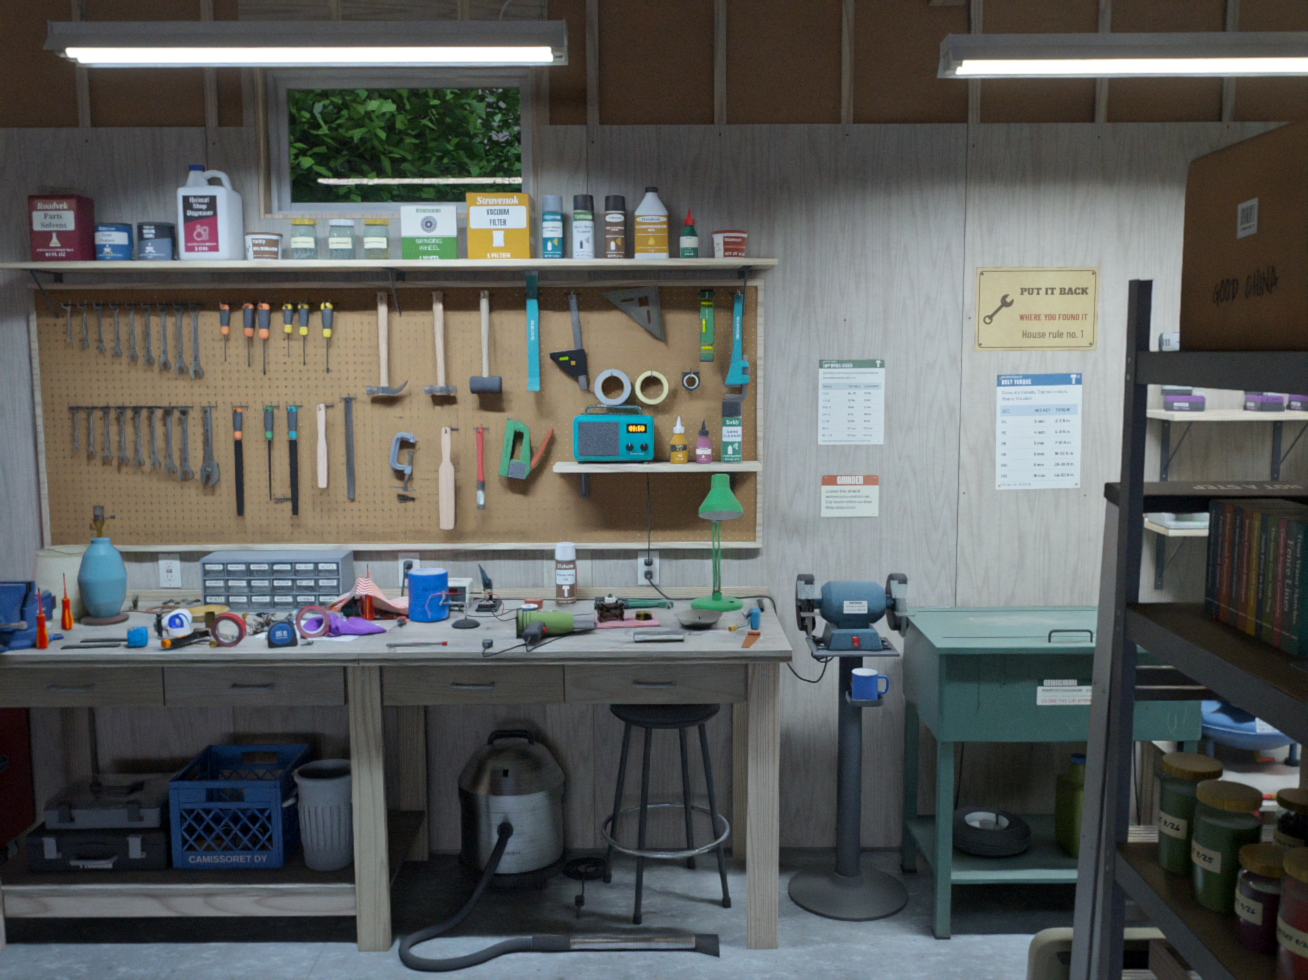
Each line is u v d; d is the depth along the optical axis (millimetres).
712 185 3765
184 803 3478
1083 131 3747
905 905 3639
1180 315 1754
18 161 3751
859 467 3872
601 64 3737
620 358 3805
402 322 3790
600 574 3912
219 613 3596
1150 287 1817
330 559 3710
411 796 3952
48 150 3748
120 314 3785
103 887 3400
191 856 3497
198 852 3496
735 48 3732
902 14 3721
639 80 3743
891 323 3817
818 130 3745
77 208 3595
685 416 3827
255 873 3486
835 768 3993
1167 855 1806
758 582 3917
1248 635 1653
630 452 3732
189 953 3375
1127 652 1884
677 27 3725
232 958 3346
